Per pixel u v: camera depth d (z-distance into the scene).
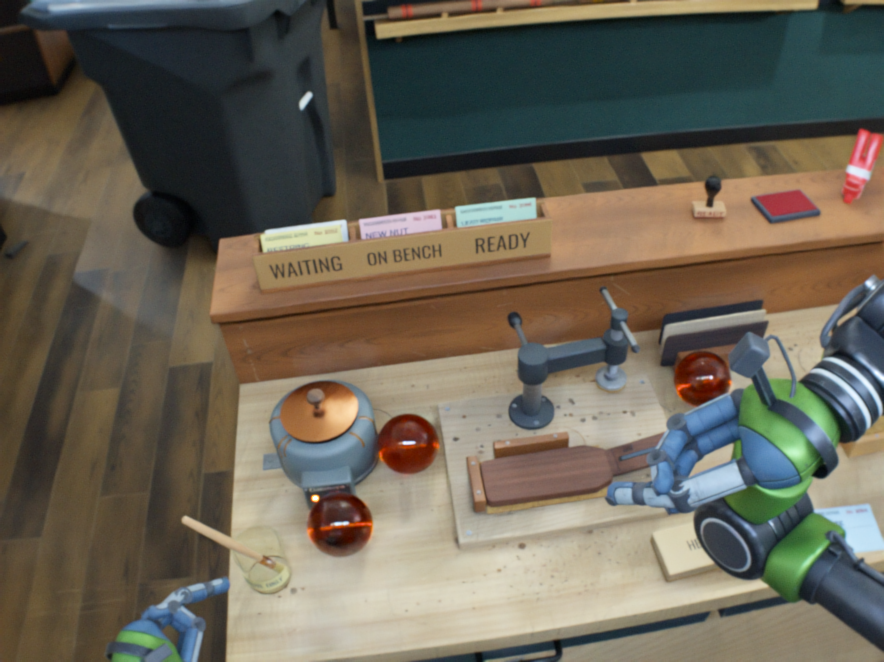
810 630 1.564
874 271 1.303
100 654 1.842
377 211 3.141
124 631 0.789
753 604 1.084
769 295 1.311
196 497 2.189
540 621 0.970
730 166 3.249
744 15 2.952
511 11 2.765
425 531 1.079
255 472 1.168
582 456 1.112
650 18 2.928
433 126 3.162
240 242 1.271
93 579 2.002
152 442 2.344
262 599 1.013
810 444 0.500
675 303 1.295
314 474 1.084
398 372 1.300
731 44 3.039
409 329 1.260
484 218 1.176
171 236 2.997
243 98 2.477
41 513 2.164
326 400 1.115
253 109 2.524
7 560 2.049
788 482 0.507
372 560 1.050
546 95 3.122
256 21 2.197
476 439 1.168
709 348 1.235
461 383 1.275
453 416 1.203
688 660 1.546
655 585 0.994
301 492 1.137
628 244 1.207
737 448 0.734
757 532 0.747
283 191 2.809
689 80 3.140
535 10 2.690
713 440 0.580
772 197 1.259
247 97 2.483
